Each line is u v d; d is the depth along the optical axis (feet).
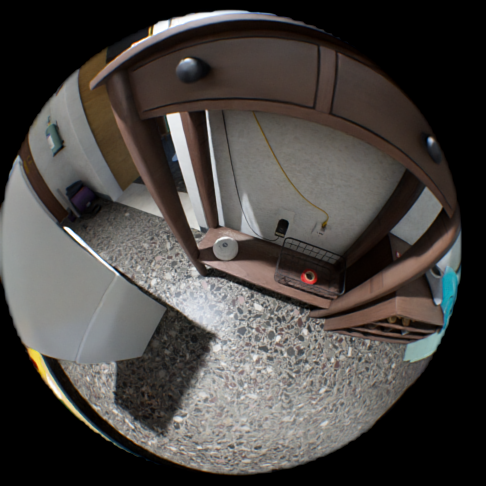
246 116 1.078
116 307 1.260
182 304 2.326
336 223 1.567
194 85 0.390
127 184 4.352
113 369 1.602
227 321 2.164
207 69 0.315
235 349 1.925
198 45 0.221
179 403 1.418
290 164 1.300
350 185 1.141
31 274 0.383
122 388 1.420
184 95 0.436
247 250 2.076
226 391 1.564
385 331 1.210
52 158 2.426
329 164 1.106
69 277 0.730
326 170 1.166
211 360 1.841
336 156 1.013
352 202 1.259
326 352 1.745
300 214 1.735
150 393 1.463
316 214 1.620
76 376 1.234
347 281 1.832
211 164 1.522
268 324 2.103
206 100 0.446
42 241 0.475
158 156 0.858
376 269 1.238
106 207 3.900
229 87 0.372
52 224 0.538
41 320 0.415
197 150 1.268
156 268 2.698
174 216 1.279
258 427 1.152
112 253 2.926
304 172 1.297
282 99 0.352
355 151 0.879
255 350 1.901
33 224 0.382
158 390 1.516
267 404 1.399
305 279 1.721
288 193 1.582
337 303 1.408
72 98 0.983
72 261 0.747
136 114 0.555
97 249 3.011
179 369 1.750
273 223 2.074
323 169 1.175
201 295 2.404
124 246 3.015
